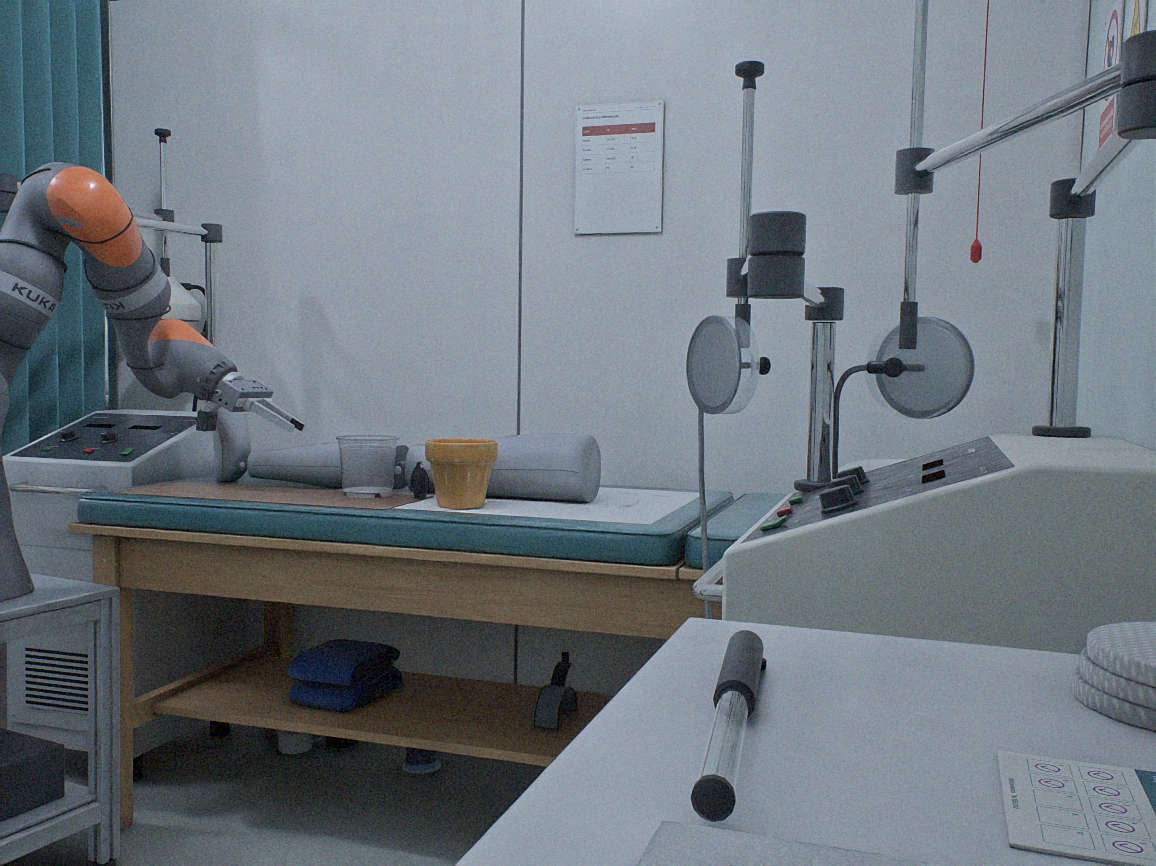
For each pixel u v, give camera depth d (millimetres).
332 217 2786
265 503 2086
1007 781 475
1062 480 955
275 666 2593
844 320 2392
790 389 2438
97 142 2885
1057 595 961
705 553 1595
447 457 2002
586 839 414
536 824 426
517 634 2693
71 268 2833
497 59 2618
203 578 2124
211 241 2704
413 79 2691
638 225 2519
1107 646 579
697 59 2464
